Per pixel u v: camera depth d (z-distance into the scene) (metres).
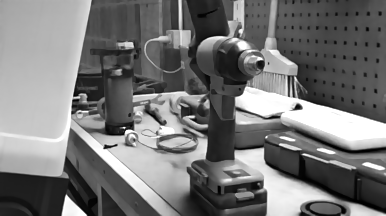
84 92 1.407
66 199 0.637
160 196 0.726
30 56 0.279
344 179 0.700
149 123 1.232
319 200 0.670
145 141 1.051
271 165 0.872
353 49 1.250
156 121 1.255
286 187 0.758
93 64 3.984
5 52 0.273
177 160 0.908
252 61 0.573
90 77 1.401
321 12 1.349
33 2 0.275
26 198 0.282
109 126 1.106
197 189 0.686
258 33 1.644
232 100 0.653
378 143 0.759
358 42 1.232
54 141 0.285
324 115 0.902
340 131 0.778
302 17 1.425
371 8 1.183
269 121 0.987
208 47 0.646
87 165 1.154
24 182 0.280
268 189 0.750
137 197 0.745
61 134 0.289
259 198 0.638
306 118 0.877
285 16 1.576
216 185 0.627
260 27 1.630
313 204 0.655
